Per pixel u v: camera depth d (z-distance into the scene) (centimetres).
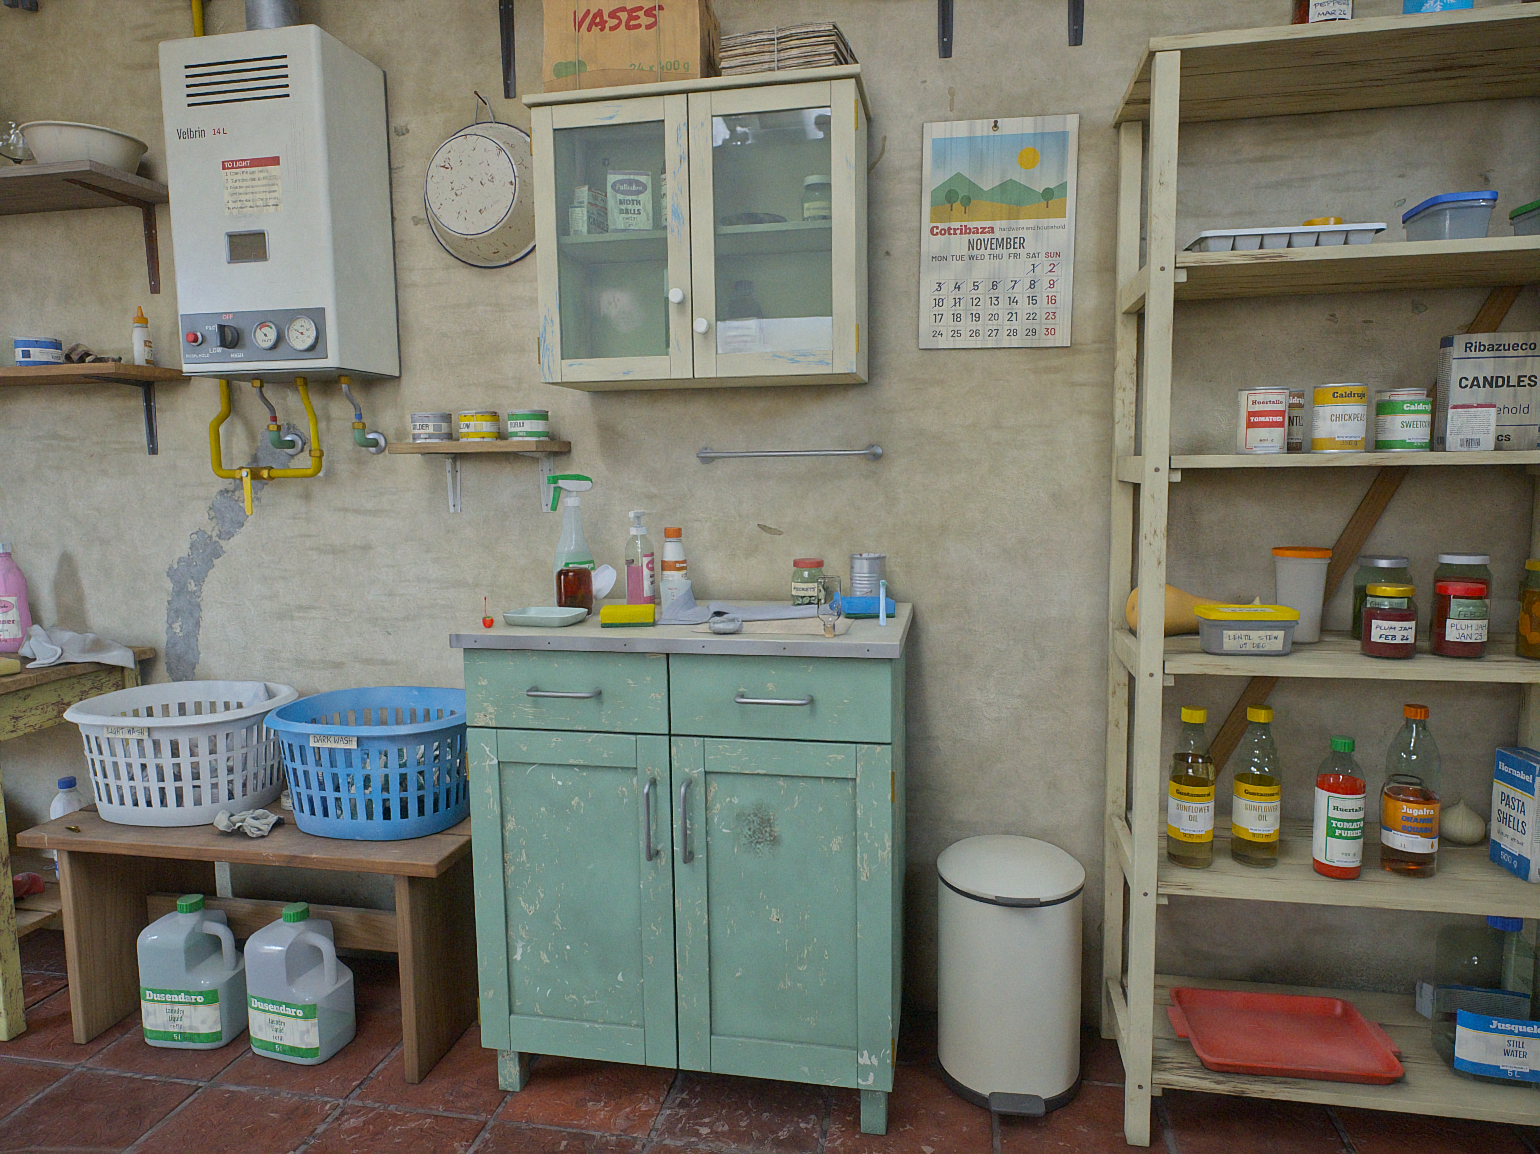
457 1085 185.4
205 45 191.0
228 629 231.8
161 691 222.4
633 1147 167.8
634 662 165.8
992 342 190.9
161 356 227.5
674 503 207.4
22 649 220.2
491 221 199.6
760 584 205.6
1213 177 180.8
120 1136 172.4
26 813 249.1
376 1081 186.9
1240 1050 170.7
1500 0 169.2
